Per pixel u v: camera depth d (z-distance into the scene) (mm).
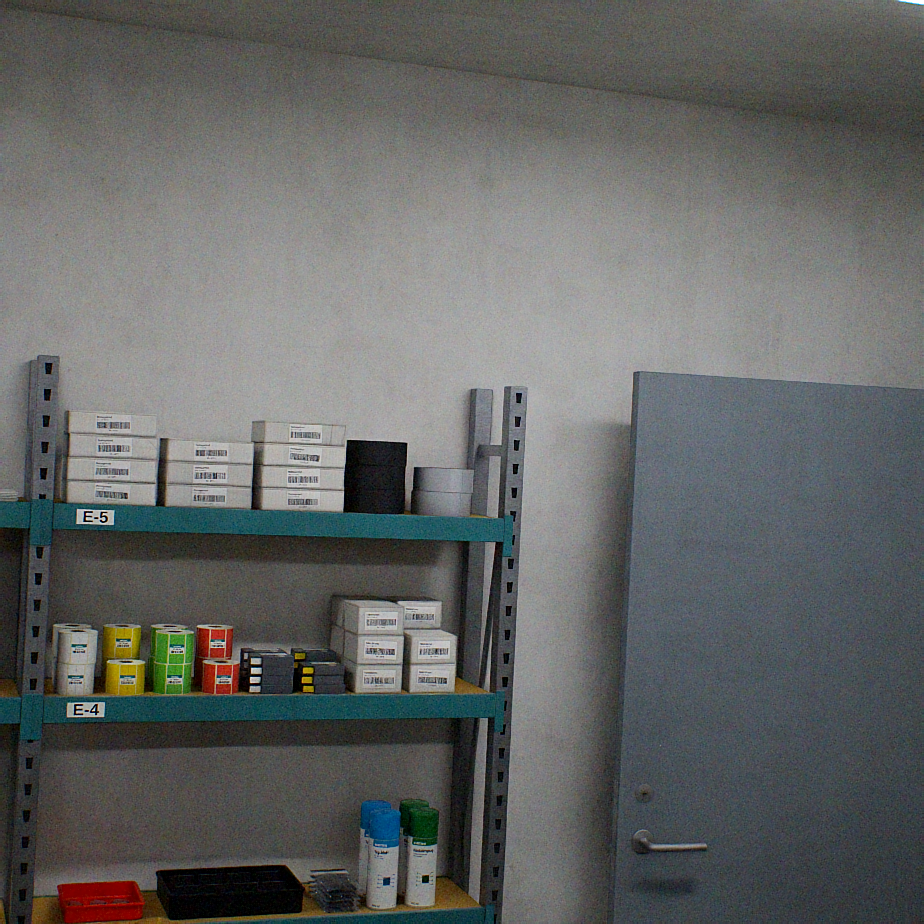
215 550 3257
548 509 3511
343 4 2959
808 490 3441
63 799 3159
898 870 3508
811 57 3176
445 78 3412
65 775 3160
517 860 3499
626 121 3562
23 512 2879
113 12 3094
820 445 3447
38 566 2892
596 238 3541
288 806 3318
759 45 3105
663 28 3017
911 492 3506
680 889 3374
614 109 3551
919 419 3509
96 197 3163
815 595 3448
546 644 3515
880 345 3803
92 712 2927
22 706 2883
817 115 3688
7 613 3117
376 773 3384
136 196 3190
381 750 3387
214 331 3249
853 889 3480
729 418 3391
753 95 3521
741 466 3399
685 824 3376
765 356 3695
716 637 3389
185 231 3225
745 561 3404
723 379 3386
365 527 3103
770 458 3417
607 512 3561
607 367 3555
